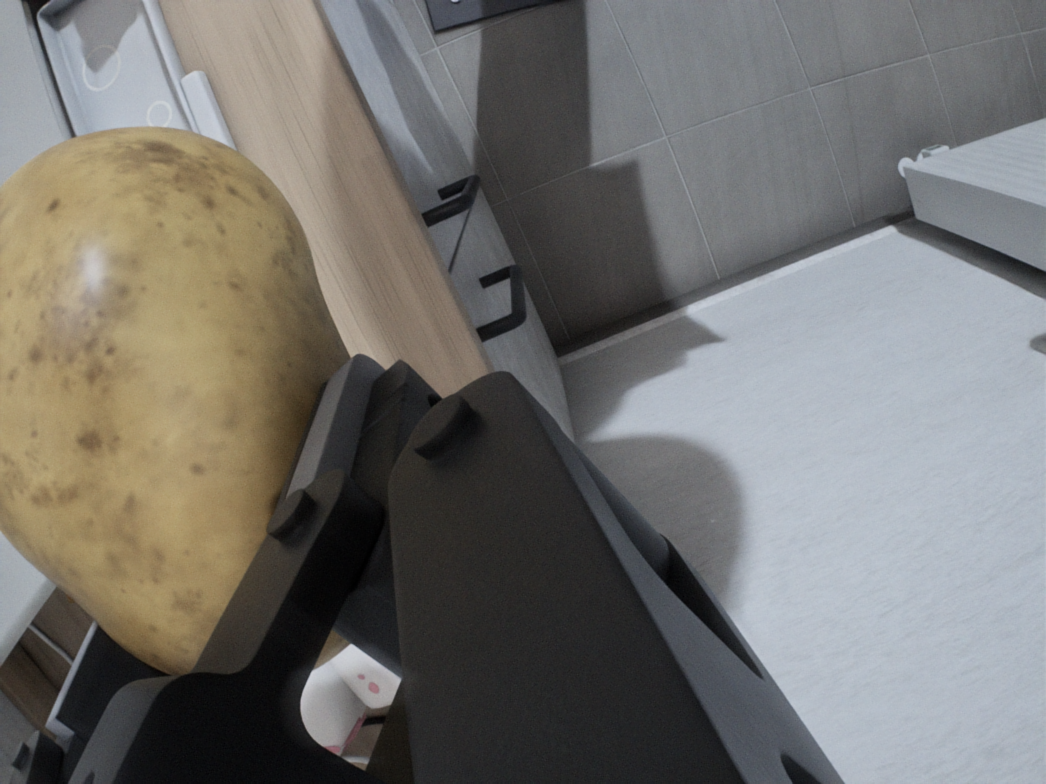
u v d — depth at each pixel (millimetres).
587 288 1298
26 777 70
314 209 380
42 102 281
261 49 342
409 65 829
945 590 484
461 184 621
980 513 531
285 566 55
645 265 1282
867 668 463
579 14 1102
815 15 1089
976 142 1010
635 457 888
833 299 1037
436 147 751
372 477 71
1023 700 358
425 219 476
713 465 799
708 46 1122
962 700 390
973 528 521
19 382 74
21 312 74
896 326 880
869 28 1092
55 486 75
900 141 1179
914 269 1003
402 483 50
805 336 973
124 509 78
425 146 667
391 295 400
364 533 58
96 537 78
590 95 1161
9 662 489
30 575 208
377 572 55
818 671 485
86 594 82
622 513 53
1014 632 410
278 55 344
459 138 1189
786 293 1133
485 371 420
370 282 397
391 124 525
